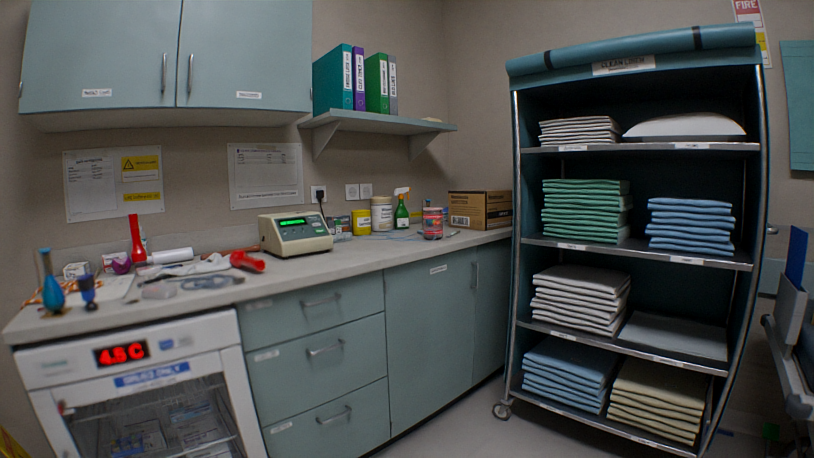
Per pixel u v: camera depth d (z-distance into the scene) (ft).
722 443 3.103
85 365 1.841
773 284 2.928
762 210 2.083
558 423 4.557
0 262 2.445
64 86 2.155
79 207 3.111
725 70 2.278
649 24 3.841
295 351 3.179
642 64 2.776
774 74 2.603
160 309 2.262
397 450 4.351
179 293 2.534
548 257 5.218
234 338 2.670
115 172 3.382
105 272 3.148
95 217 3.260
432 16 6.705
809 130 2.315
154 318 2.232
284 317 3.081
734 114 3.088
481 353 5.414
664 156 3.613
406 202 6.658
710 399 3.647
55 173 2.874
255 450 2.822
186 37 2.875
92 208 3.224
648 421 3.182
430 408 4.674
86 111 2.394
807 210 2.531
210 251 4.274
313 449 3.379
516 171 4.207
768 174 2.012
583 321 3.911
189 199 4.076
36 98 1.986
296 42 3.715
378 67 4.760
